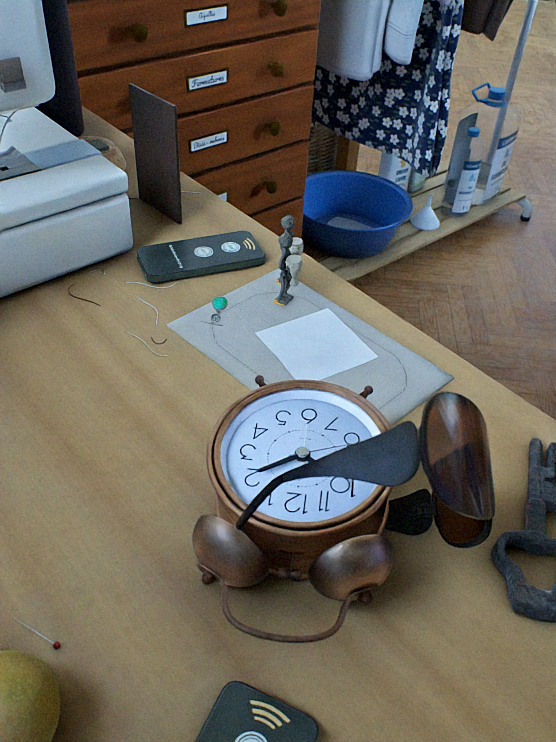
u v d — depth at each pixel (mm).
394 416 506
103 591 392
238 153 1351
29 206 548
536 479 459
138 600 389
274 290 616
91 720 340
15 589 390
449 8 1453
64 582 395
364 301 615
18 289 584
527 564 421
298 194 1533
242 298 605
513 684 365
